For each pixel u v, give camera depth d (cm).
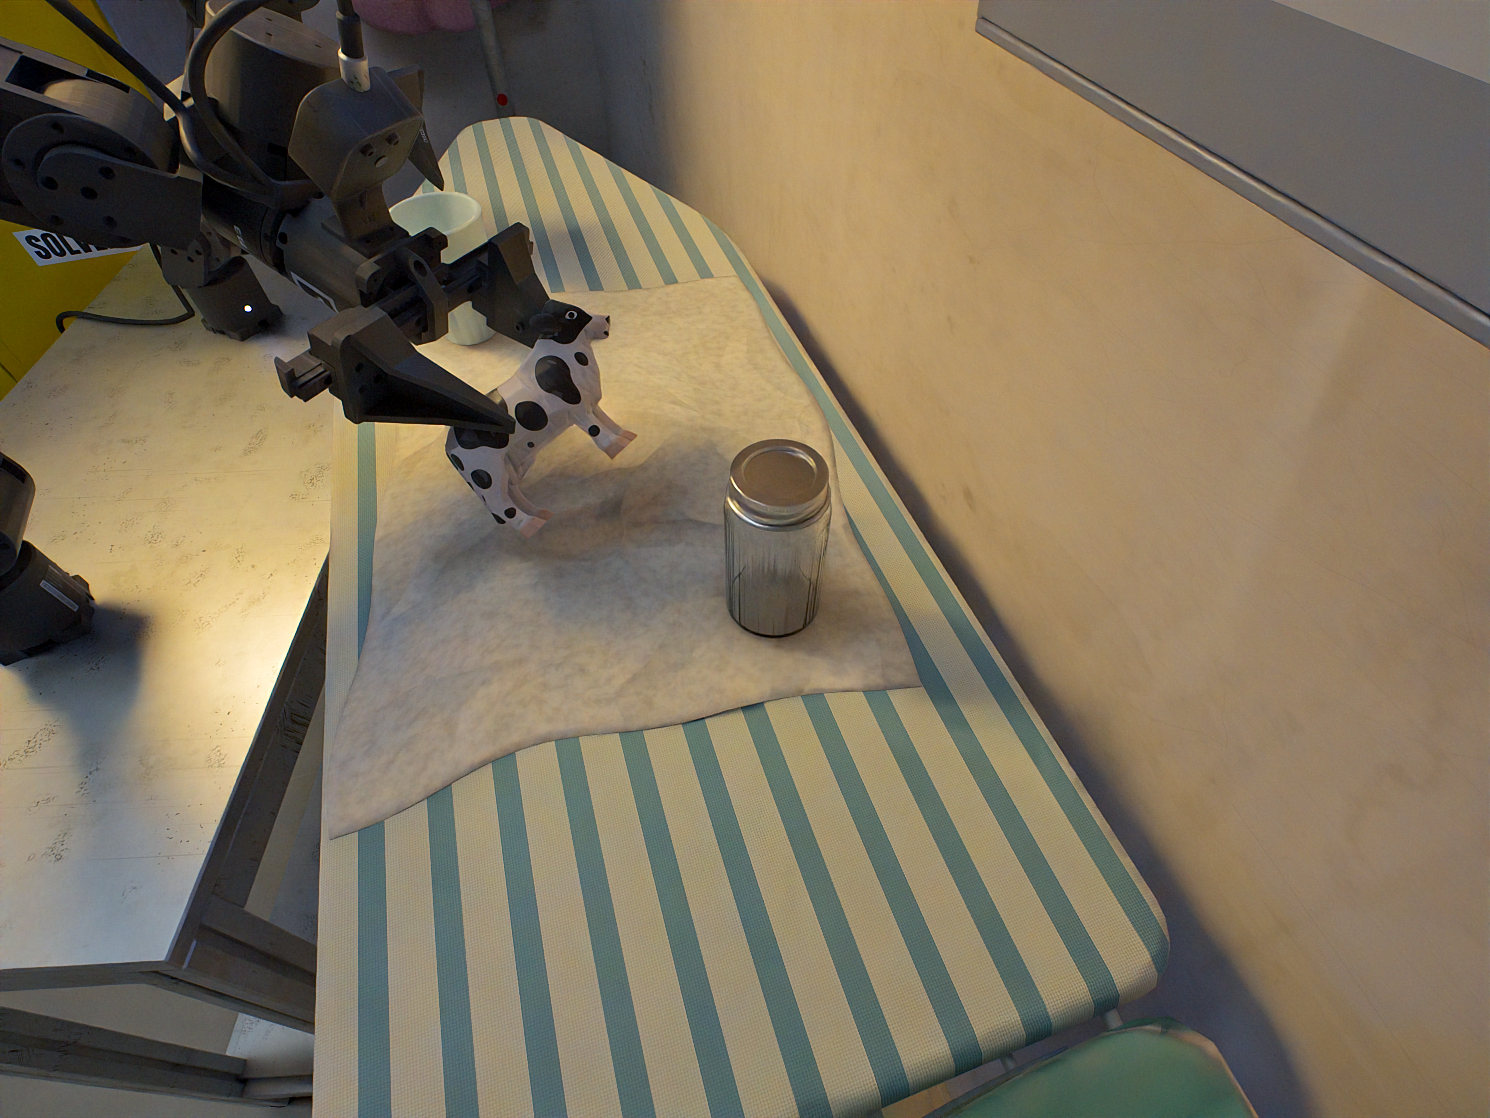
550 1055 29.8
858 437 52.9
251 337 75.6
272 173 37.3
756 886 33.7
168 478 62.9
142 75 32.3
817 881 33.8
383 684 40.6
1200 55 11.0
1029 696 50.1
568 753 37.9
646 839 35.1
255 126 35.6
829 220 61.4
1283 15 9.8
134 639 52.7
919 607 43.3
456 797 36.6
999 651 52.5
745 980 31.4
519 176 79.2
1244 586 30.8
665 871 34.2
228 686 50.1
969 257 43.6
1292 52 9.8
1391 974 28.9
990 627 52.9
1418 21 8.4
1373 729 27.0
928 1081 29.6
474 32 141.8
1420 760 25.6
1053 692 47.1
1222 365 29.1
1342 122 9.4
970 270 43.9
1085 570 40.7
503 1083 29.3
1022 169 37.2
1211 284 28.6
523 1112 28.7
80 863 42.9
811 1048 29.8
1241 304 27.6
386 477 50.8
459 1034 30.3
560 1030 30.4
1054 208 35.8
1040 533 43.9
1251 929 35.6
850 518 47.7
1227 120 10.9
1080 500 39.6
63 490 62.2
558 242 70.3
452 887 33.9
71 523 59.8
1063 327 37.4
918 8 42.1
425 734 38.7
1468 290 8.6
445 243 40.4
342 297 38.6
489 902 33.5
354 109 32.2
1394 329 22.9
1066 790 36.3
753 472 35.6
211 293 71.6
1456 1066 27.3
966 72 39.5
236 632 52.9
